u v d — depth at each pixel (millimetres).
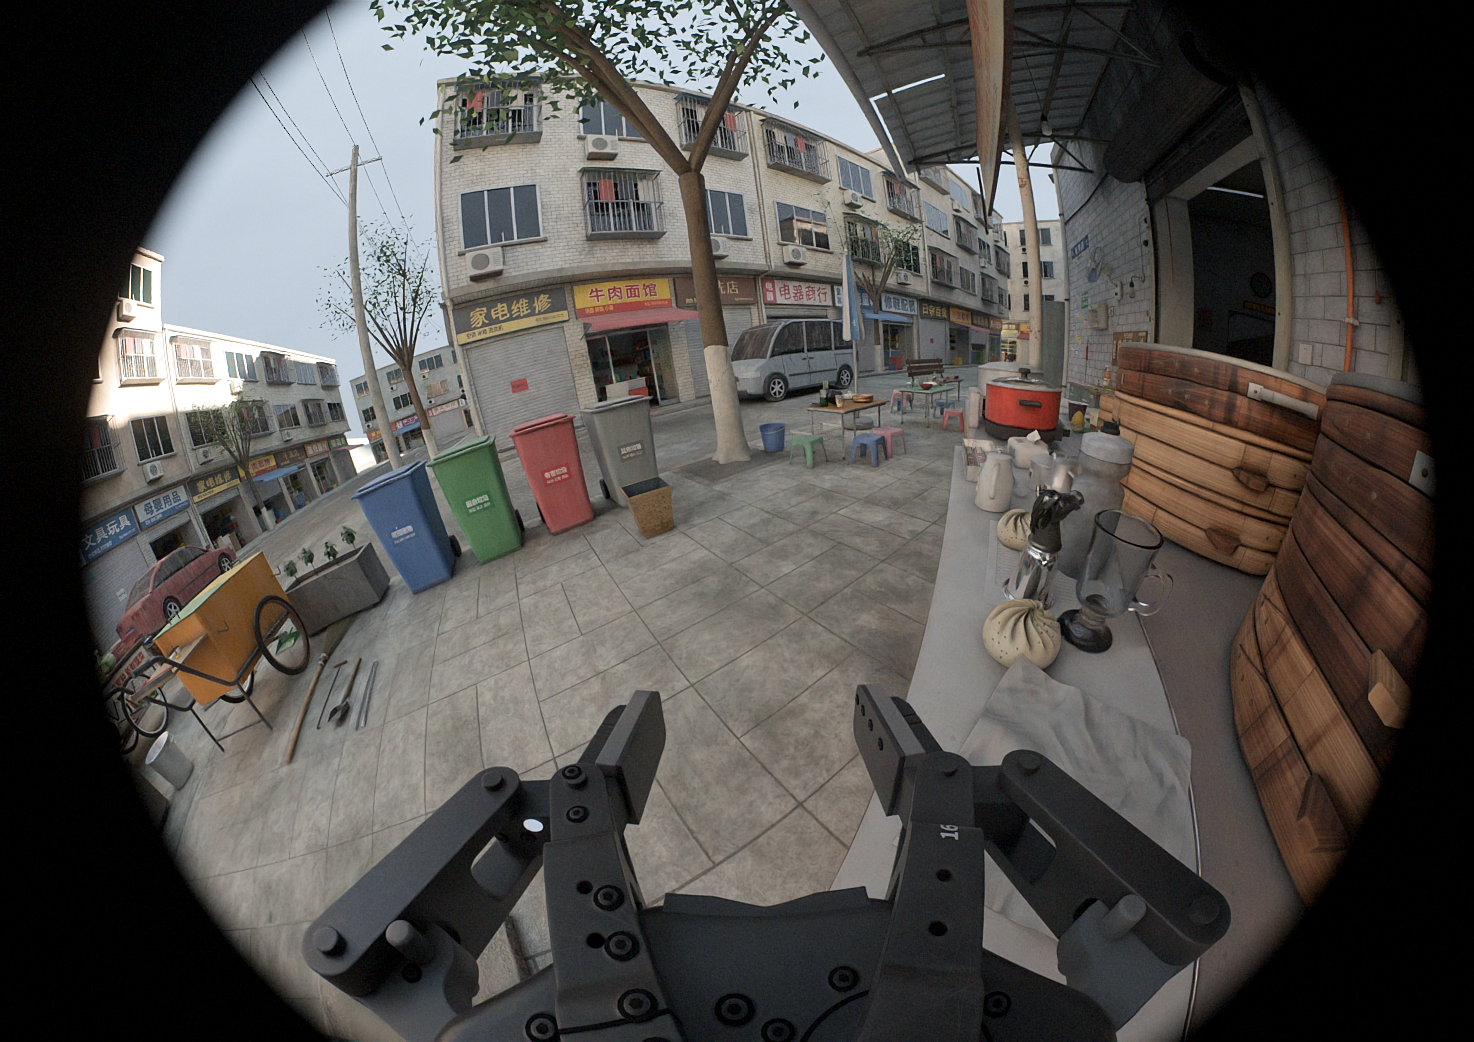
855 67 1219
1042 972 61
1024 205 1138
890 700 90
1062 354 4463
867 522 2190
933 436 3914
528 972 314
